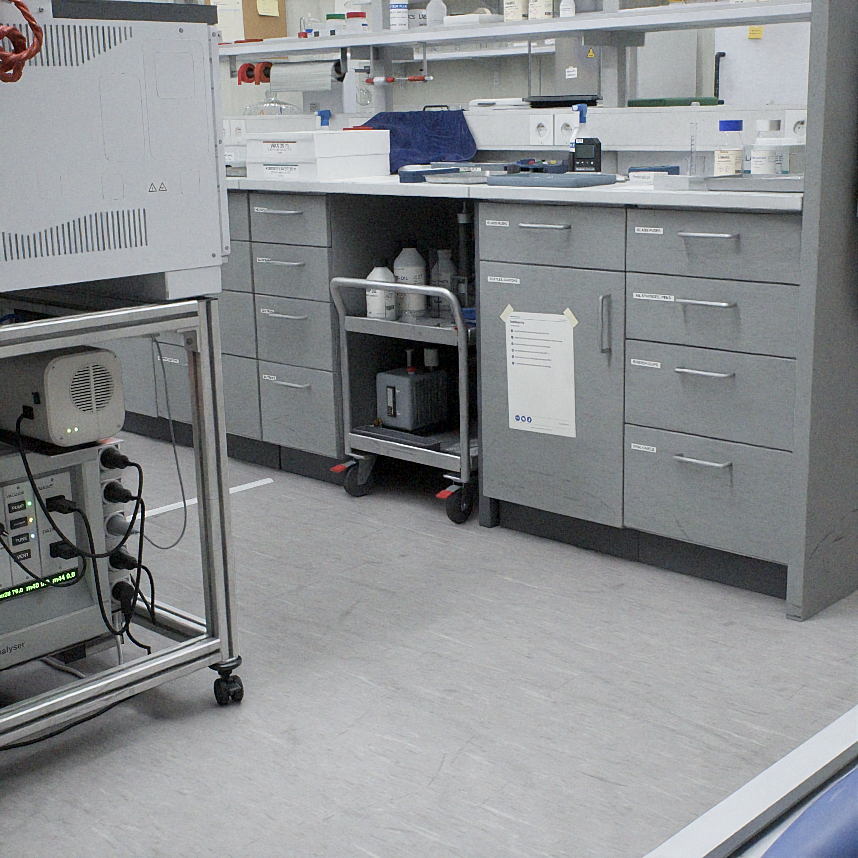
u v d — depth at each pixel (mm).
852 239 2754
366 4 7065
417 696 2533
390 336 3617
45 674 2674
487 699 2513
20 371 2258
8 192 2049
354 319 3702
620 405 3105
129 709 2507
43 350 2126
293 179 3739
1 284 2063
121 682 2331
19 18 2020
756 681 2562
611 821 2075
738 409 2886
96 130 2144
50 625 2386
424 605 2994
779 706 2454
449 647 2758
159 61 2210
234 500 3840
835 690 2515
